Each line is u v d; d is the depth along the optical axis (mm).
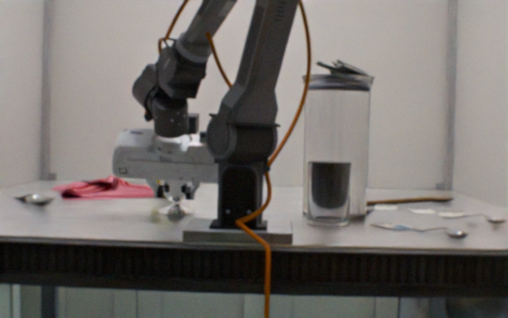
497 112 1722
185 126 1296
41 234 1098
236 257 1041
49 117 2180
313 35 2161
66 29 2177
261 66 1090
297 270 1041
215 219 1181
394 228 1255
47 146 2171
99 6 2172
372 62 2160
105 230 1164
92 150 2189
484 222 1380
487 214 1520
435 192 2064
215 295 2499
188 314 2502
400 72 2159
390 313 2486
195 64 1241
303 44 2162
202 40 1225
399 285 1037
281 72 2167
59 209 1430
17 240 1054
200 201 1664
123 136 1333
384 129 2167
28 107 2046
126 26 2172
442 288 1076
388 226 1268
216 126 1127
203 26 1199
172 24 1218
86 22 2174
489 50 1794
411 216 1460
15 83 1932
